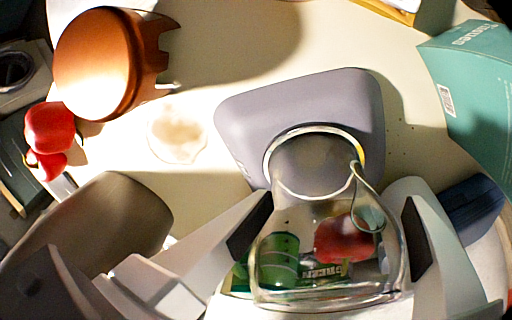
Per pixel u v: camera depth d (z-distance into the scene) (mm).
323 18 91
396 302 192
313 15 91
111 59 77
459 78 55
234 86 143
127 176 246
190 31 114
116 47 72
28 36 546
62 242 122
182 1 95
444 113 104
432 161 142
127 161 228
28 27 470
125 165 234
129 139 201
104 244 155
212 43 120
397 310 176
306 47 111
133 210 213
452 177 144
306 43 108
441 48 52
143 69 86
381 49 94
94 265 131
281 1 88
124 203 209
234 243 51
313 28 99
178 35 117
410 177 142
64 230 133
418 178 138
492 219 83
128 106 102
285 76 130
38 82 643
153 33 81
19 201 531
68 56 75
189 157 203
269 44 115
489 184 94
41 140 141
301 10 90
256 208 64
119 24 62
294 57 118
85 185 212
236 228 56
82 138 210
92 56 76
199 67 136
